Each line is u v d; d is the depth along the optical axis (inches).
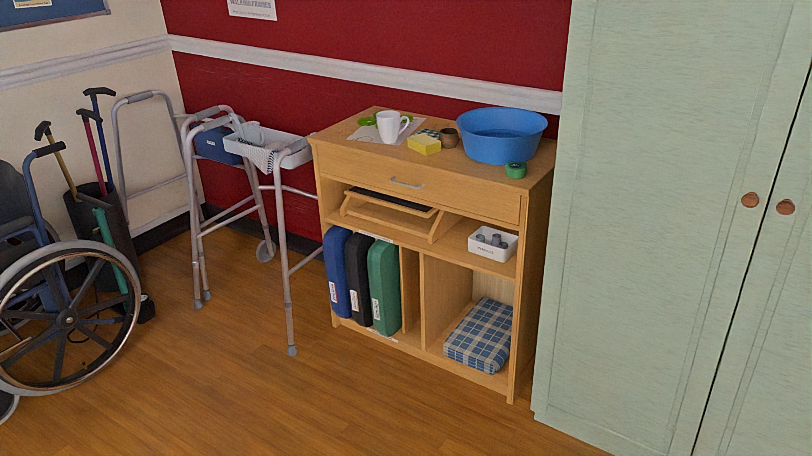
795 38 46.38
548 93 79.01
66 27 103.51
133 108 117.54
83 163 111.94
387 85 94.01
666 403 67.61
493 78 83.54
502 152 73.10
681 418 67.27
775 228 53.07
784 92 48.29
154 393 90.59
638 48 53.01
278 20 101.50
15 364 97.33
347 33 94.47
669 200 57.33
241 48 108.19
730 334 59.70
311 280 115.71
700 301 60.08
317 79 102.31
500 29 79.87
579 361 72.01
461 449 79.86
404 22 87.74
